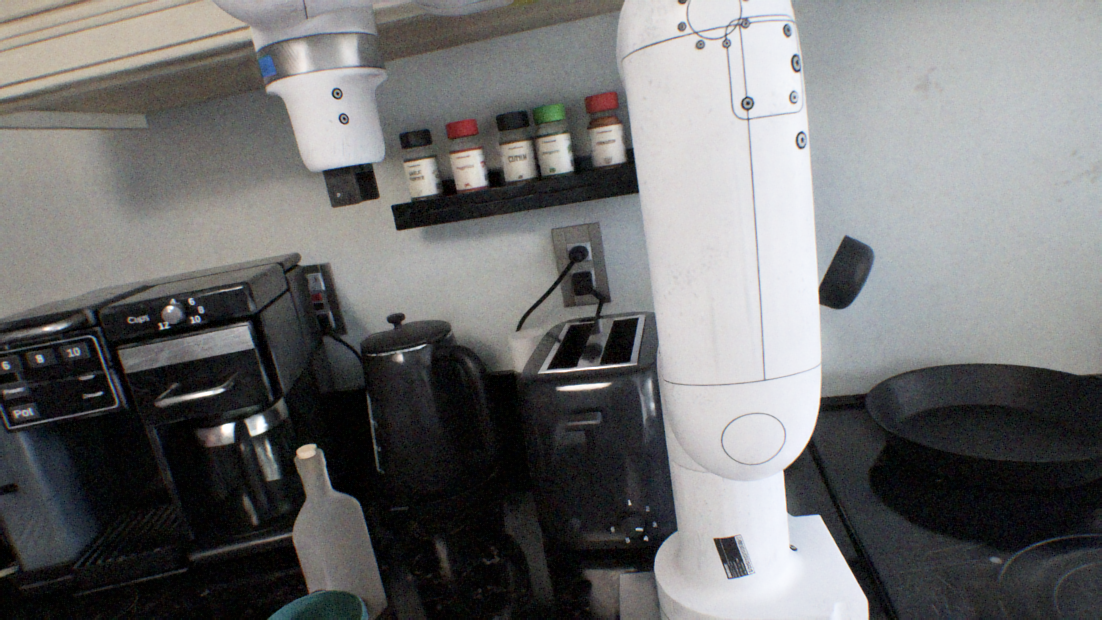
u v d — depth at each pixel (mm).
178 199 1009
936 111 798
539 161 840
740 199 289
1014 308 847
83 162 1019
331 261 995
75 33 615
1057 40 756
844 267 710
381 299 998
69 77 626
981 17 762
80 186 1032
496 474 844
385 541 769
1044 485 631
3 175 1051
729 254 296
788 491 726
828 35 794
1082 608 497
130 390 721
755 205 290
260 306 723
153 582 768
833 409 887
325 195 966
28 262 1091
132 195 1021
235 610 688
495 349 990
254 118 950
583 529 668
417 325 834
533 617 600
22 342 679
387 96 908
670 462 468
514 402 985
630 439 633
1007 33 762
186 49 598
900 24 778
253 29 395
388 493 825
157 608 716
